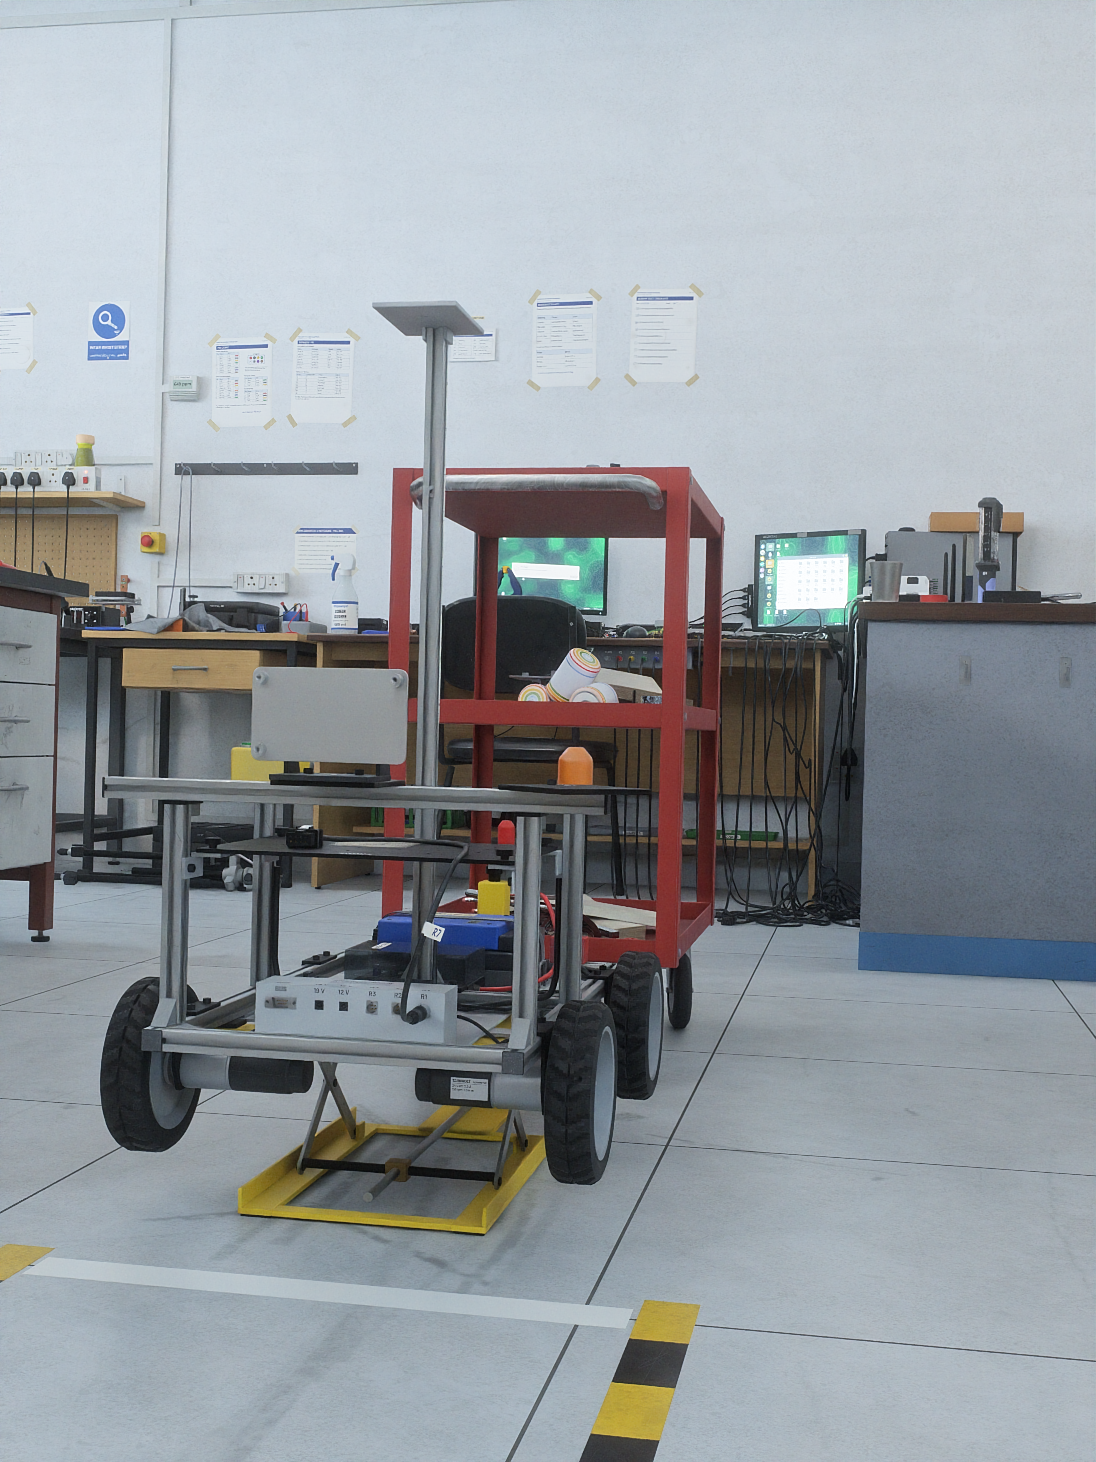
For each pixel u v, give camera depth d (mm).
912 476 5280
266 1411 1201
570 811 1535
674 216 5420
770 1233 1662
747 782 5281
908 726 3550
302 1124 2065
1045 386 5207
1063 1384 1290
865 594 4211
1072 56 5193
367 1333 1361
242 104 5690
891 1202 1784
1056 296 5201
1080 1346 1372
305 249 5649
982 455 5241
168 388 5723
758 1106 2230
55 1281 1467
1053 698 3495
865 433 5307
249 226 5685
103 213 5783
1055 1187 1861
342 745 1512
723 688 5295
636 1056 1899
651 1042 2028
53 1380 1248
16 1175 1803
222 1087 1662
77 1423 1173
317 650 4997
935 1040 2753
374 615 5603
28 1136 1972
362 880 5337
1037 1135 2105
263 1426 1176
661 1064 2496
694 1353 1335
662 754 2336
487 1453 1141
